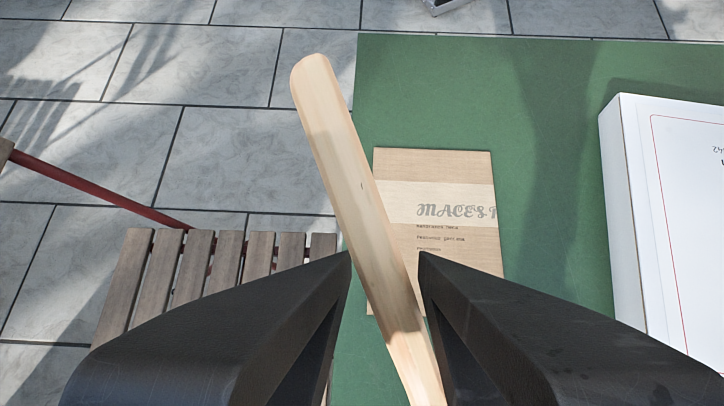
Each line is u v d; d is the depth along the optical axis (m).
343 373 0.321
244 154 1.257
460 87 0.452
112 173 1.227
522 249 0.367
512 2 1.566
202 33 1.494
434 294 0.095
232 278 0.606
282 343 0.058
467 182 0.393
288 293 0.071
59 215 1.164
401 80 0.457
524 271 0.357
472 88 0.451
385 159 0.405
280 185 1.207
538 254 0.364
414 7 1.555
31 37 1.488
